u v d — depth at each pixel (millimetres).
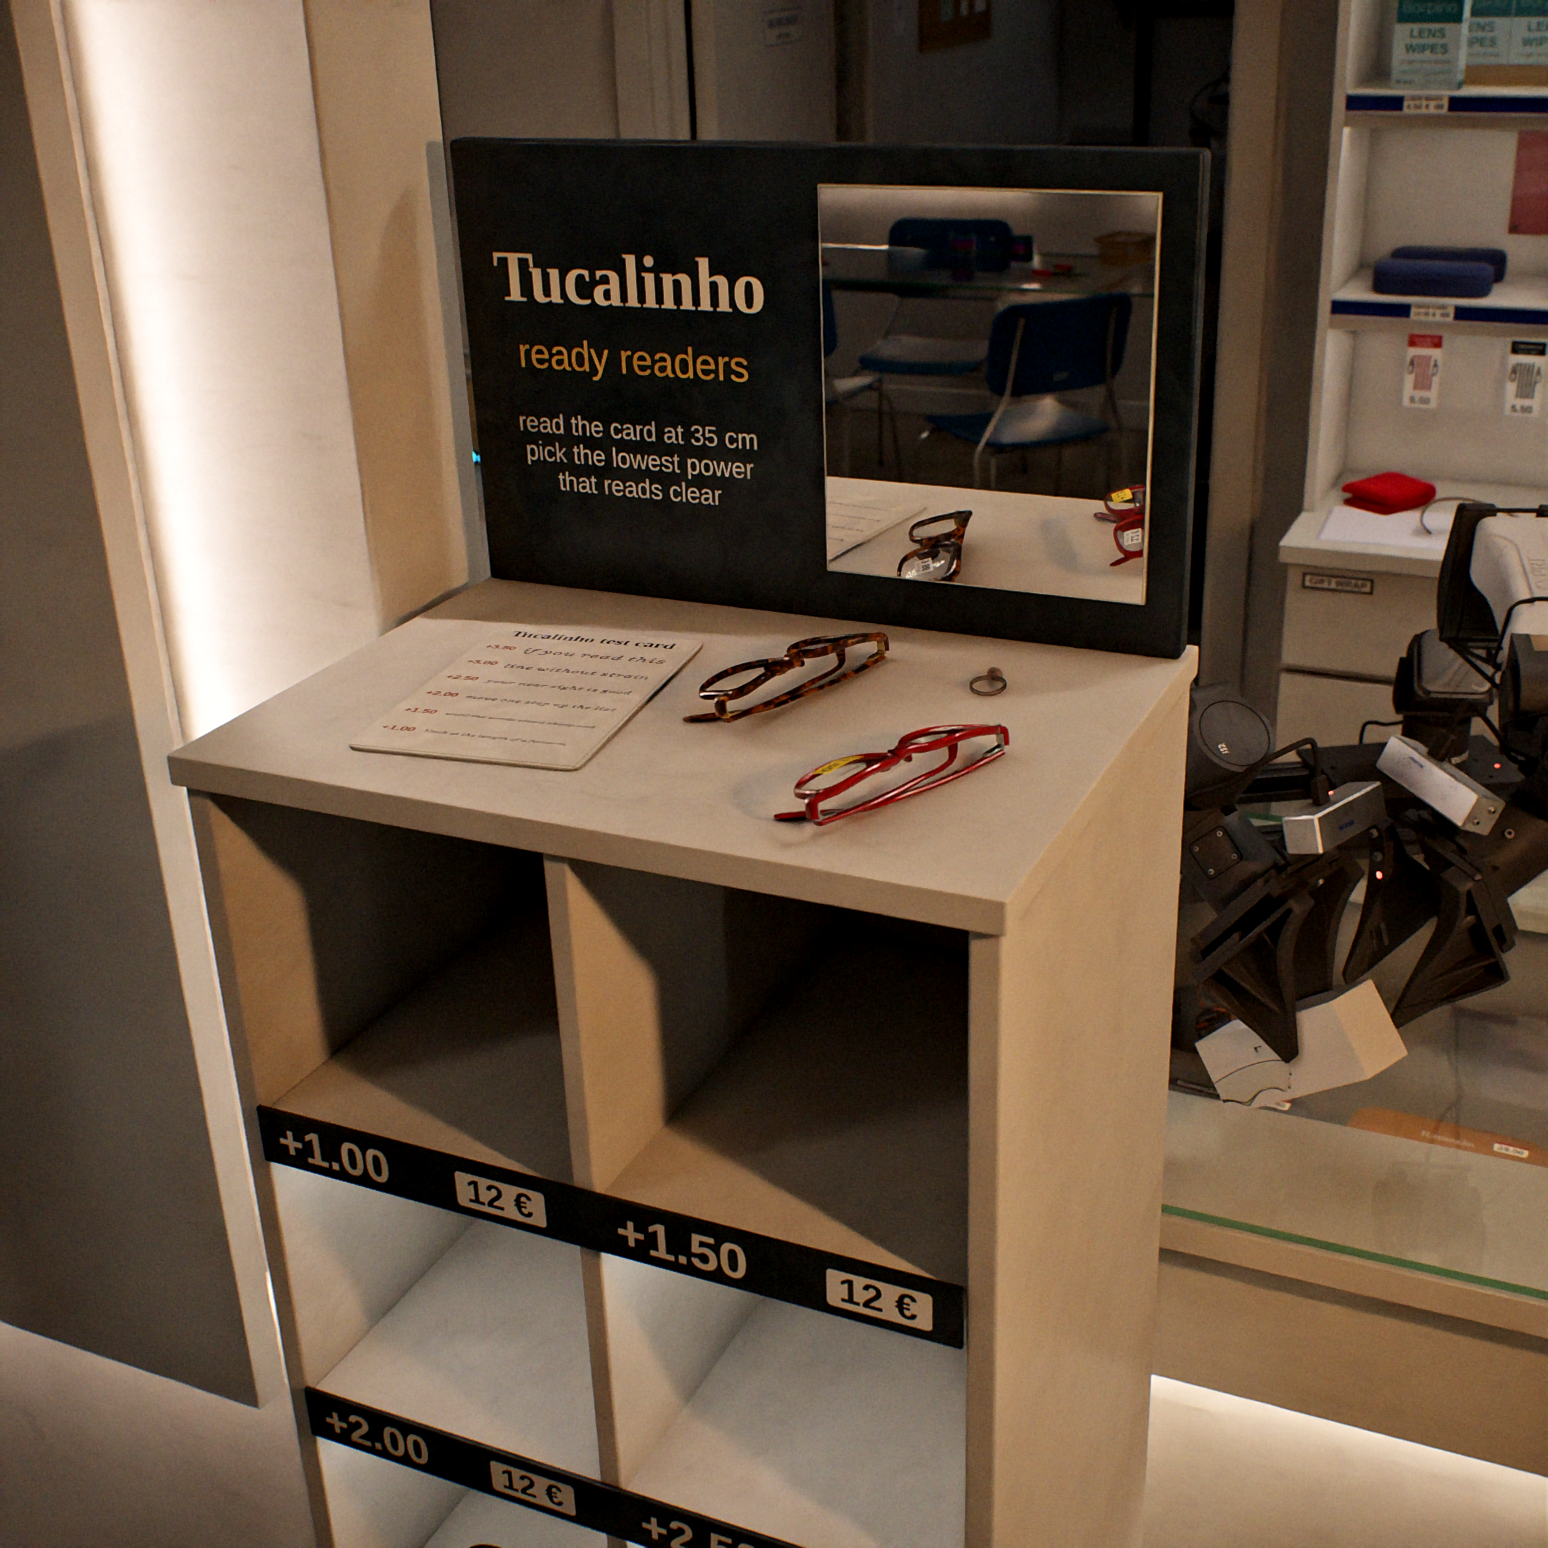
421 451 1227
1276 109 2998
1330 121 2978
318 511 1201
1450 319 2767
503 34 3502
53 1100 1389
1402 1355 1351
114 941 1296
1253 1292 1384
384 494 1198
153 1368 1463
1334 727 2901
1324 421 2923
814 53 3924
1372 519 2910
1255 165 3037
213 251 1159
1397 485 2952
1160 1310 1424
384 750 1011
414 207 1184
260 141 1116
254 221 1139
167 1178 1368
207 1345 1423
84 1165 1403
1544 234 2898
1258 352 3144
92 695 1216
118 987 1312
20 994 1359
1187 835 1318
